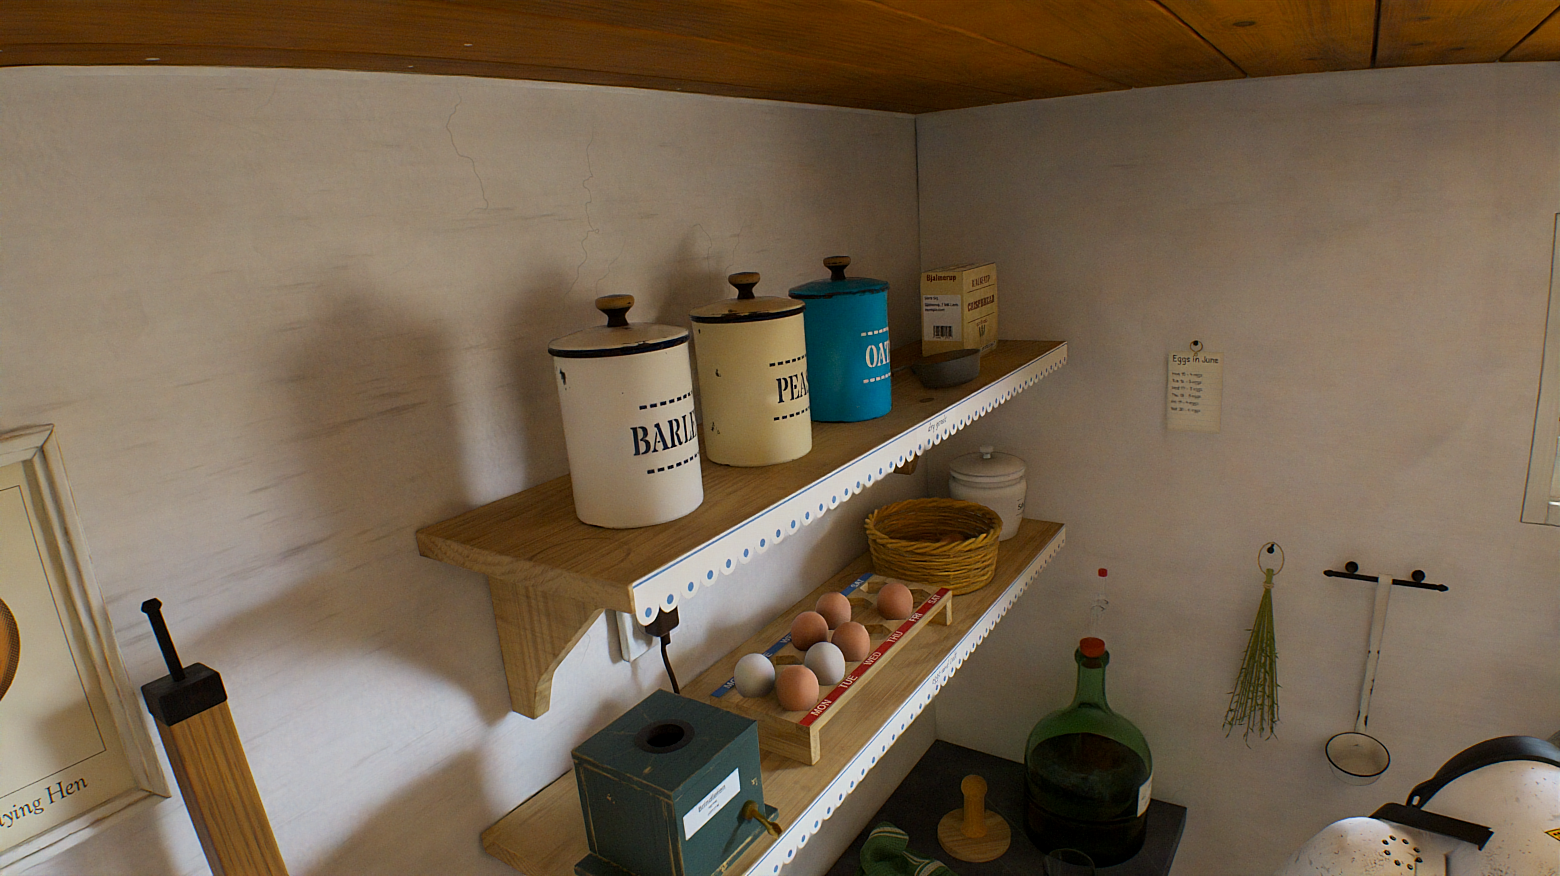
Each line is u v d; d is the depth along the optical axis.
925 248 1.415
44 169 0.464
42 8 0.353
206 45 0.483
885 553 1.291
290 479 0.612
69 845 0.479
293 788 0.627
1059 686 1.479
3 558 0.457
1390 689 1.171
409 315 0.682
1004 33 0.707
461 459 0.734
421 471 0.703
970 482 1.324
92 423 0.501
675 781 0.655
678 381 0.658
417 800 0.721
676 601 0.602
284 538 0.611
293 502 0.615
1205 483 1.258
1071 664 1.456
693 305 0.966
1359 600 1.171
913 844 1.376
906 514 1.315
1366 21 0.681
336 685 0.653
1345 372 1.114
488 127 0.726
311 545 0.629
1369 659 1.157
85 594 0.491
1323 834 0.544
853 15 0.599
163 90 0.515
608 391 0.633
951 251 1.391
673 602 0.600
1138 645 1.380
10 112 0.445
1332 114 1.044
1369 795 1.220
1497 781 0.502
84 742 0.496
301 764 0.632
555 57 0.660
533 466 0.799
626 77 0.789
